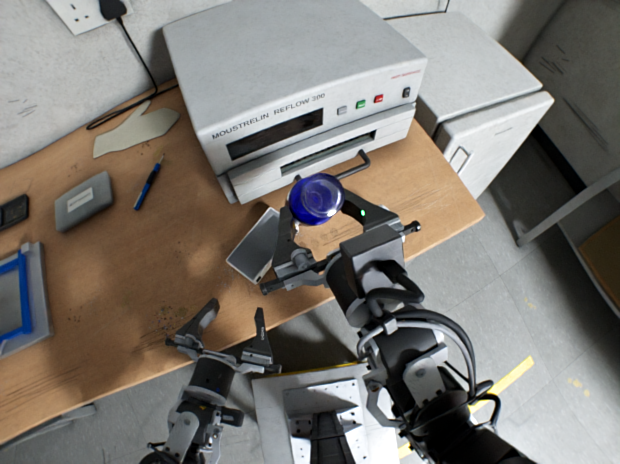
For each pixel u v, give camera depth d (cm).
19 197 66.4
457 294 136.7
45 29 53.6
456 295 136.6
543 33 132.3
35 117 66.9
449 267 141.6
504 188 157.3
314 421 66.3
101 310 57.0
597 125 128.1
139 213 65.1
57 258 61.3
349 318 27.6
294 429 75.5
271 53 49.9
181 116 75.2
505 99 76.7
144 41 67.0
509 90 76.5
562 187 158.0
